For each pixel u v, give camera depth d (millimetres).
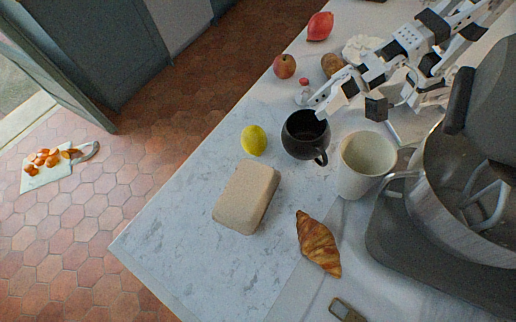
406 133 555
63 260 1508
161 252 514
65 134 2015
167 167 1731
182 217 545
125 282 1398
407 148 517
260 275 468
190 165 606
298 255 476
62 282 1445
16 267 1526
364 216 495
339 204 513
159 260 507
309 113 557
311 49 748
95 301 1370
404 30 411
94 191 1716
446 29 383
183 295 469
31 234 1621
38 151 1871
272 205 530
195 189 573
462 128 242
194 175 591
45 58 1388
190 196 566
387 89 620
